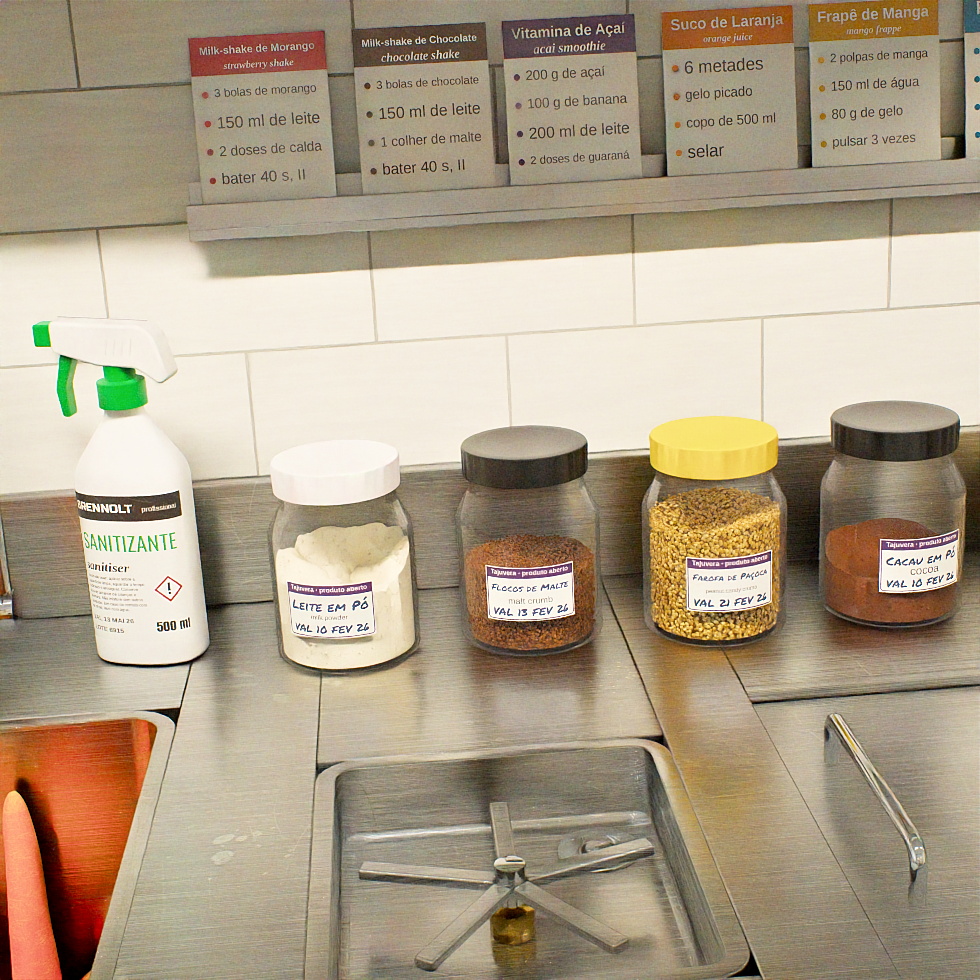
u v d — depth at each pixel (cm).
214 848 90.6
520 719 104.4
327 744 102.4
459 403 124.6
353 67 116.4
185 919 83.8
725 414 126.6
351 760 100.4
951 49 119.3
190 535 114.4
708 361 125.1
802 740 101.2
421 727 104.1
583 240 121.5
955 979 76.8
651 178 117.5
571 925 84.5
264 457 124.7
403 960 87.9
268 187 116.8
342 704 108.0
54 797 109.2
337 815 98.0
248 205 115.9
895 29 118.0
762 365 125.6
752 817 90.9
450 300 122.1
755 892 83.5
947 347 126.3
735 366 125.4
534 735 102.1
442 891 94.4
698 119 118.1
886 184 119.0
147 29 114.5
